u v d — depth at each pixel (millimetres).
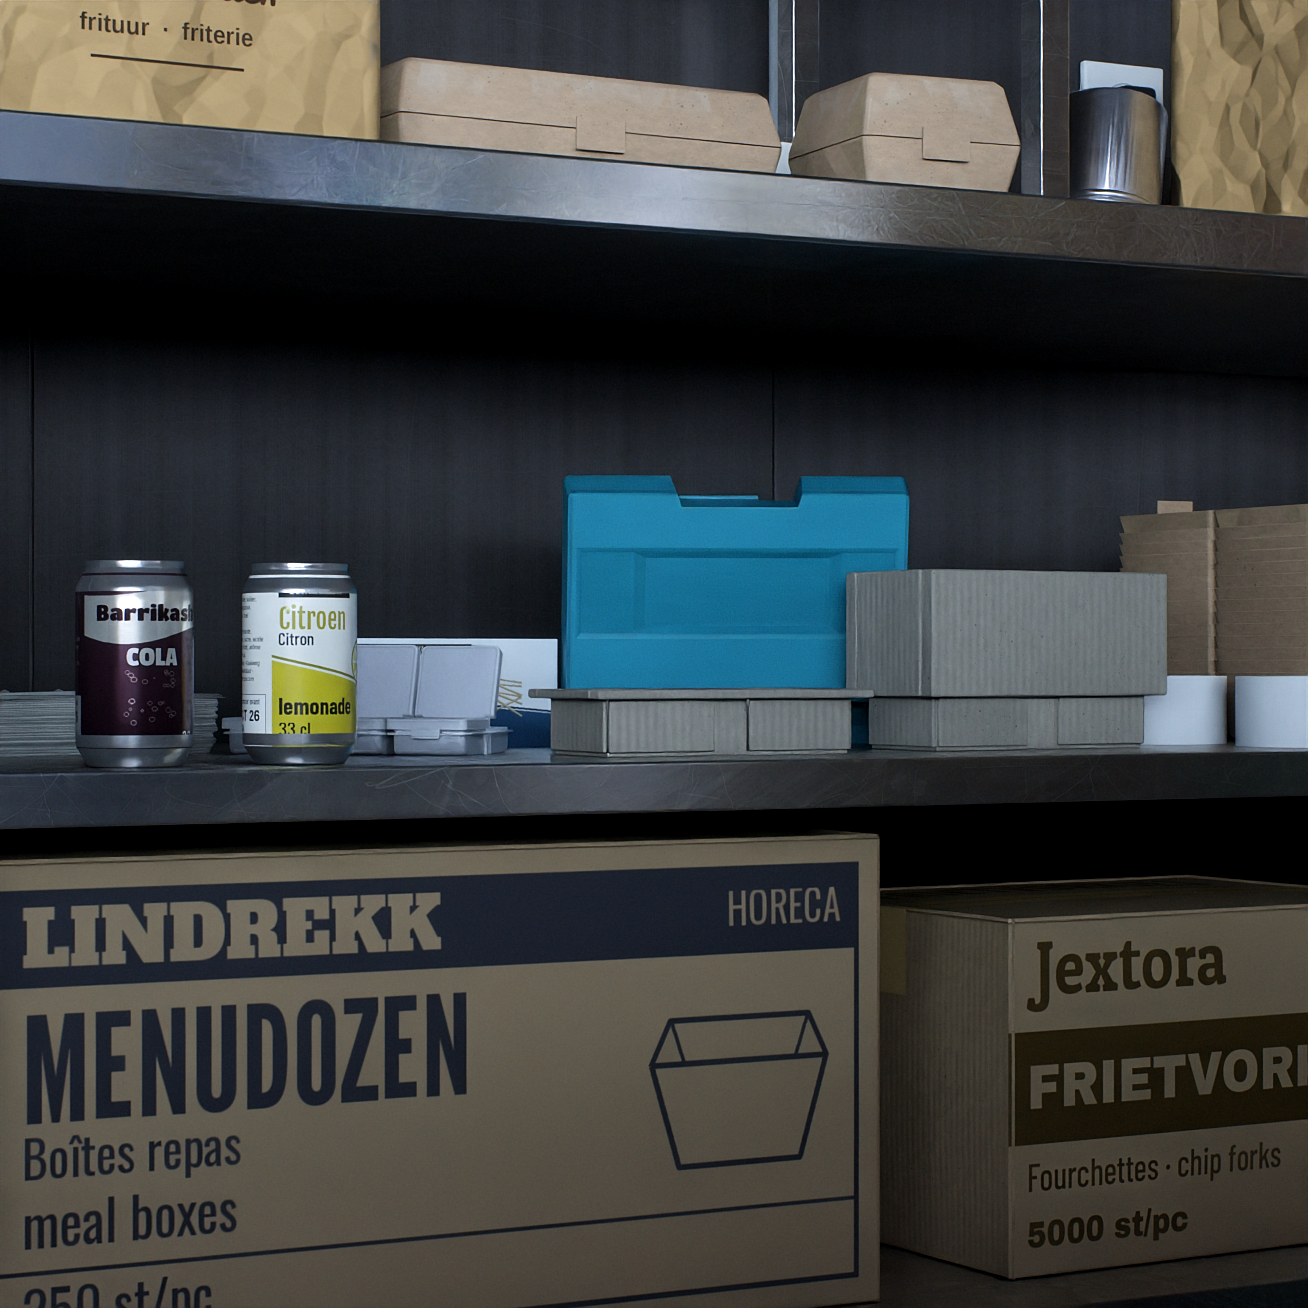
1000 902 2275
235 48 1798
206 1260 1836
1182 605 2432
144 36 1771
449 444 2465
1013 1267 2123
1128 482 2769
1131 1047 2172
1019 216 1990
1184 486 2798
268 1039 1853
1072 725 2172
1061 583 2154
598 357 2526
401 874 1895
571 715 2020
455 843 1967
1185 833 2798
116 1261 1811
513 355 2490
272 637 1831
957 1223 2176
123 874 1814
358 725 2019
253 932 1851
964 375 2689
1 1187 1781
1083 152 2297
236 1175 1844
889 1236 2246
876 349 2581
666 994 1978
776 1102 2016
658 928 1976
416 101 1908
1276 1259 2198
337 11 1829
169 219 1821
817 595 2225
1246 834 2829
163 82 1777
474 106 1928
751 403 2591
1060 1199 2143
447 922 1908
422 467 2454
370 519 2433
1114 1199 2165
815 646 2227
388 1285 1890
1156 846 2783
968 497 2691
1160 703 2275
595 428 2524
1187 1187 2197
